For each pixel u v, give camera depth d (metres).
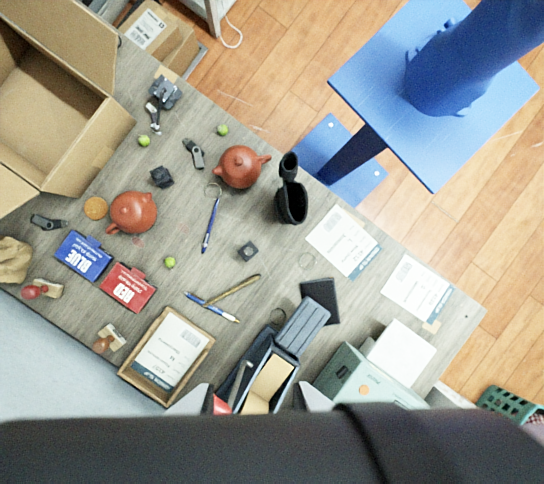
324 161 1.525
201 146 0.639
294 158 0.489
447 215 1.581
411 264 0.669
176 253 0.642
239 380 0.518
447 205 1.580
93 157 0.579
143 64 0.629
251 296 0.653
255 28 1.503
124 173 0.632
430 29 0.626
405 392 0.556
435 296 0.674
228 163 0.573
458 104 0.589
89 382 0.582
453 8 0.628
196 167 0.630
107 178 0.630
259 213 0.650
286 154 0.480
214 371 0.653
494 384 1.619
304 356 0.663
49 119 0.617
